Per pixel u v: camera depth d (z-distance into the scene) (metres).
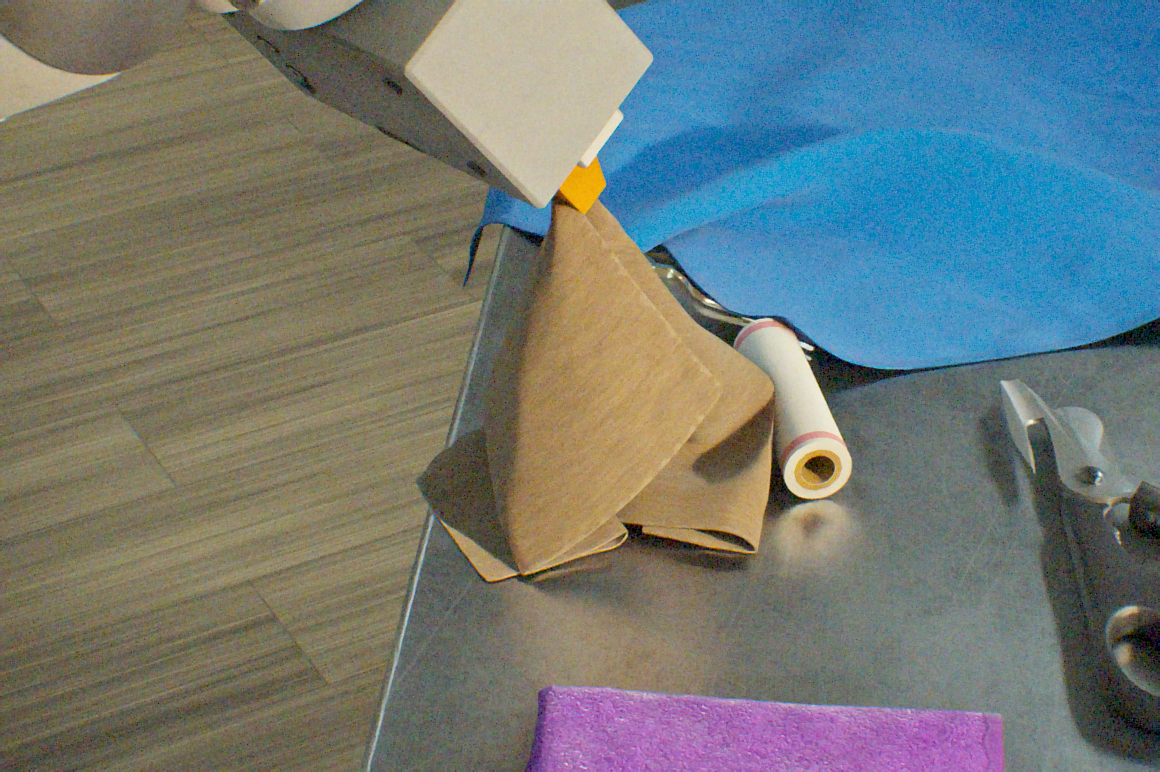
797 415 0.860
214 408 2.691
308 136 3.240
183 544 2.481
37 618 2.368
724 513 0.830
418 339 2.828
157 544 2.479
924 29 1.170
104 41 0.533
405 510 2.547
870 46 1.145
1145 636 0.798
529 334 0.795
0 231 3.001
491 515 0.840
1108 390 0.924
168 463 2.600
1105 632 0.781
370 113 0.730
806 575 0.821
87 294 2.883
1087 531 0.827
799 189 1.003
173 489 2.560
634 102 1.105
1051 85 1.139
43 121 3.252
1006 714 0.764
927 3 1.201
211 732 2.241
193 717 2.257
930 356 0.937
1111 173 1.068
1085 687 0.776
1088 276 0.978
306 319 2.855
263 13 0.676
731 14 1.193
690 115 1.100
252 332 2.826
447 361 2.791
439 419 2.691
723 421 0.860
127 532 2.493
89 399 2.696
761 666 0.780
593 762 0.726
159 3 0.541
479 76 0.663
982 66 1.141
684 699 0.753
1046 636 0.798
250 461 2.609
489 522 0.837
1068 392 0.922
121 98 3.317
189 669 2.315
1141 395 0.922
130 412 2.678
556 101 0.684
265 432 2.656
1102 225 0.997
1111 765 0.745
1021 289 0.979
